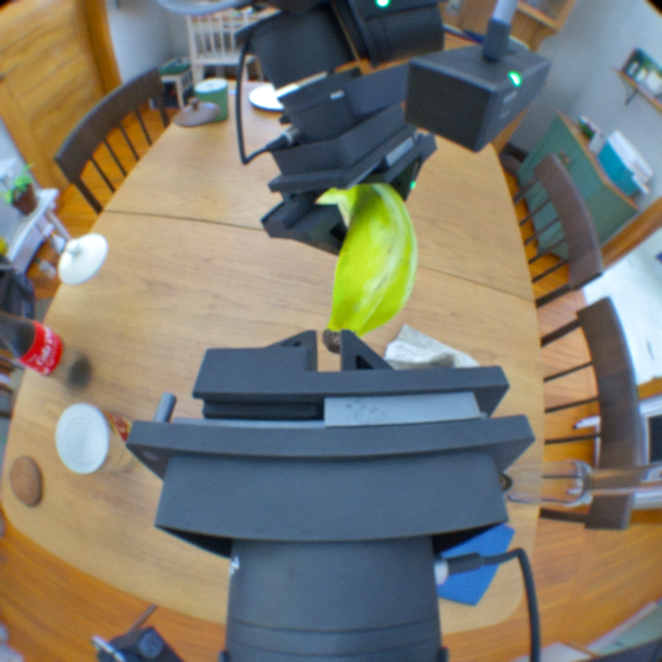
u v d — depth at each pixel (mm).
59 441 260
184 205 505
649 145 861
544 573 974
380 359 119
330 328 150
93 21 770
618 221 1174
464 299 513
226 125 613
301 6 92
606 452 373
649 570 948
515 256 580
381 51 124
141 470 343
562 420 1281
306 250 501
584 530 1066
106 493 320
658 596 835
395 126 175
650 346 1643
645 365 1554
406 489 61
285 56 124
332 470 65
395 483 62
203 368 82
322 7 105
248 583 53
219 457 66
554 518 409
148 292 435
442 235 562
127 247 459
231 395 77
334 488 62
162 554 306
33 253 1193
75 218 1310
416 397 77
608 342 417
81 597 686
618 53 804
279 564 53
